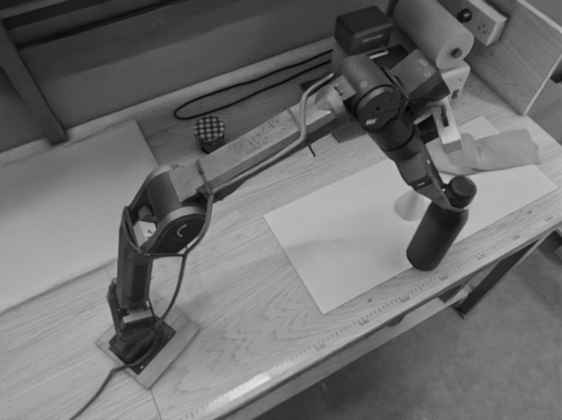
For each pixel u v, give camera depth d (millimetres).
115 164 1094
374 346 1561
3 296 911
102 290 933
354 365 1692
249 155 548
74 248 971
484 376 1674
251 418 1436
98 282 943
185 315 906
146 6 1035
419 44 1110
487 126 1184
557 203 1057
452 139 609
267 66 1305
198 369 850
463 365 1695
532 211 1045
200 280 947
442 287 942
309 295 931
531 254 1947
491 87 1257
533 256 1942
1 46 900
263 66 1305
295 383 1494
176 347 860
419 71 571
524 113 1200
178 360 859
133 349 799
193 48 1182
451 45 1051
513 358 1710
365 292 935
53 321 897
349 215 1034
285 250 984
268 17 1224
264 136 554
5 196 1041
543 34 1057
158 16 1031
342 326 896
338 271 958
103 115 1202
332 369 1519
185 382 837
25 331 886
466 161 1085
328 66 1307
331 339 882
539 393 1644
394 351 1721
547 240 1985
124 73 1138
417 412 1606
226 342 878
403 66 585
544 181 1090
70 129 1170
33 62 971
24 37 956
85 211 1021
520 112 1204
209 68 1257
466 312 1771
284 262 970
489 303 1827
